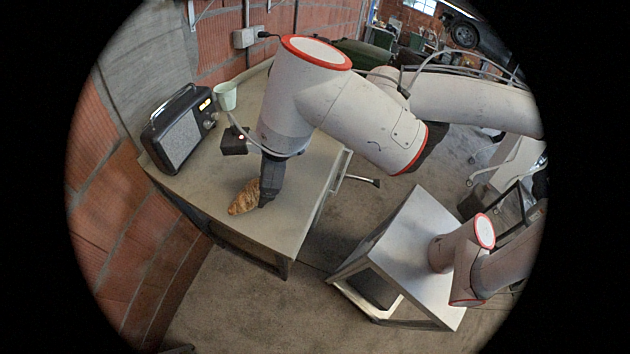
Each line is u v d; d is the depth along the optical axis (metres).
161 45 0.333
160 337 0.653
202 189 0.440
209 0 0.381
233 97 0.604
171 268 0.765
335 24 1.670
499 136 2.489
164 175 0.450
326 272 1.166
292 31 1.008
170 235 0.722
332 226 1.360
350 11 1.931
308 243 1.270
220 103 0.603
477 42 2.597
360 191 1.563
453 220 0.603
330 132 0.198
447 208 1.535
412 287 0.455
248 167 0.493
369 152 0.191
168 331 0.739
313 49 0.158
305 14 1.019
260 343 0.838
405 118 0.169
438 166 1.870
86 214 0.269
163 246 0.683
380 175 1.688
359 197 1.527
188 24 0.383
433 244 0.514
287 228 0.406
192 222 0.874
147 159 0.461
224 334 0.835
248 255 0.914
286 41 0.149
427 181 1.711
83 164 0.241
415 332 0.887
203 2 0.367
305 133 0.230
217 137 0.552
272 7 0.665
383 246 0.534
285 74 0.162
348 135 0.186
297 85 0.166
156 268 0.646
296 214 0.428
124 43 0.214
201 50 0.511
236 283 1.055
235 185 0.457
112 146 0.336
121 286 0.414
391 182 1.653
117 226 0.408
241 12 0.557
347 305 1.032
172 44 0.368
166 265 0.721
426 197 0.657
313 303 1.031
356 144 0.191
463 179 1.806
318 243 1.276
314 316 0.980
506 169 1.241
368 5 2.890
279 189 0.298
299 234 0.401
